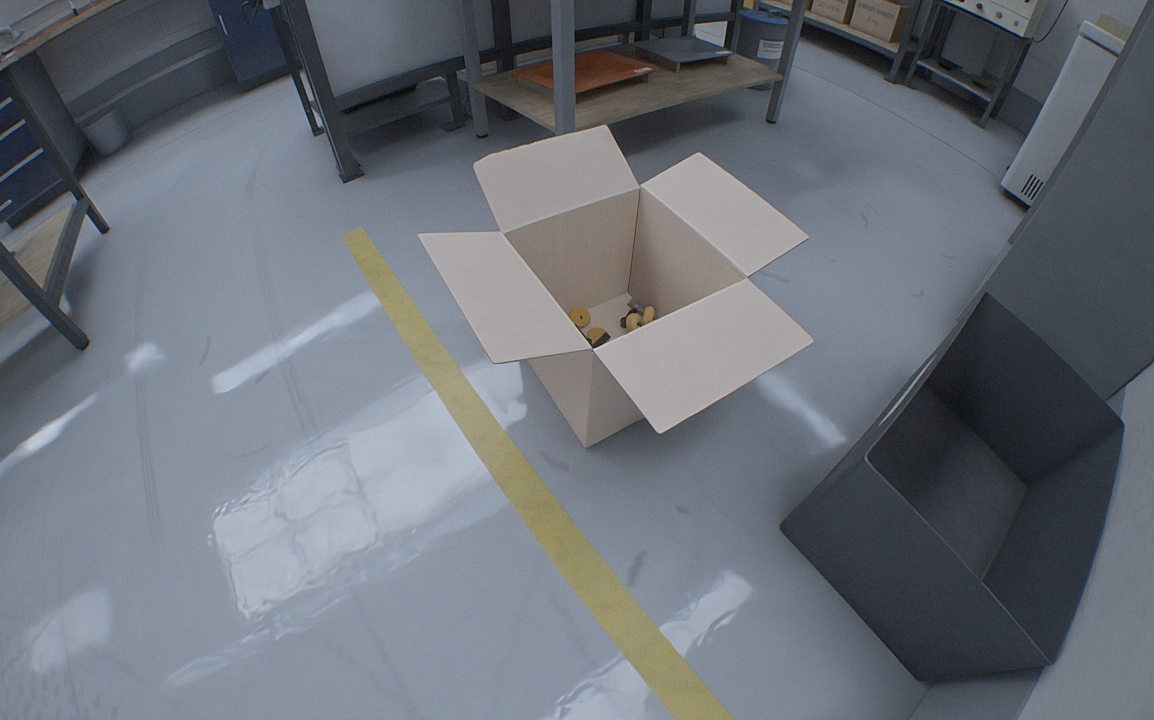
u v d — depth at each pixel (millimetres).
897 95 2066
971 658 443
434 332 1043
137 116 2283
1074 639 338
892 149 1617
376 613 689
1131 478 426
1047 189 946
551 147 805
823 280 1122
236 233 1340
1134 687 203
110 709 525
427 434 890
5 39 1309
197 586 695
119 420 914
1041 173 1255
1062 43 1480
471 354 1003
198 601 678
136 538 740
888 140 1669
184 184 1619
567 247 877
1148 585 271
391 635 669
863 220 1289
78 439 878
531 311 631
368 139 1660
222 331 1076
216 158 1733
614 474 834
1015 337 667
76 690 530
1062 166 869
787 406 903
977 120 2005
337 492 818
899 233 1256
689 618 678
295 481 830
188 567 715
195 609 668
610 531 771
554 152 806
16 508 747
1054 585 431
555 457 857
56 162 1148
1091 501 473
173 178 1676
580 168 819
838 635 636
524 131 1617
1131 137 419
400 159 1535
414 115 1768
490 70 1628
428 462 855
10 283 987
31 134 1502
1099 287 594
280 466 849
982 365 757
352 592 709
